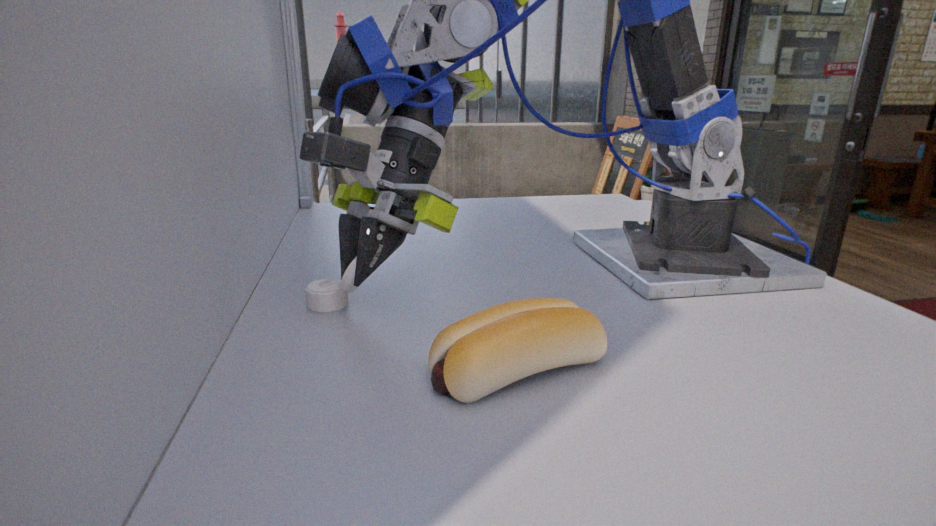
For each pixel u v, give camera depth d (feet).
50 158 0.688
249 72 1.862
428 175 1.570
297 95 2.759
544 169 14.458
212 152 1.383
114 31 0.882
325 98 1.487
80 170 0.757
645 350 1.375
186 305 1.140
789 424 1.079
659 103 1.820
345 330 1.473
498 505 0.866
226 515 0.842
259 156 1.951
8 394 0.589
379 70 1.420
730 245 1.978
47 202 0.677
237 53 1.706
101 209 0.809
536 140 14.143
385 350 1.365
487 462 0.964
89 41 0.801
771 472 0.945
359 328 1.485
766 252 1.996
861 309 1.637
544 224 2.598
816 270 1.806
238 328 1.480
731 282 1.727
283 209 2.395
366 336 1.439
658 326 1.512
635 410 1.121
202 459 0.966
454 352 1.124
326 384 1.209
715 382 1.229
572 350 1.200
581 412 1.113
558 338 1.178
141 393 0.908
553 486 0.908
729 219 1.853
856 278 10.027
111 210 0.840
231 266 1.503
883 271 10.418
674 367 1.293
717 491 0.900
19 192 0.625
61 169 0.711
